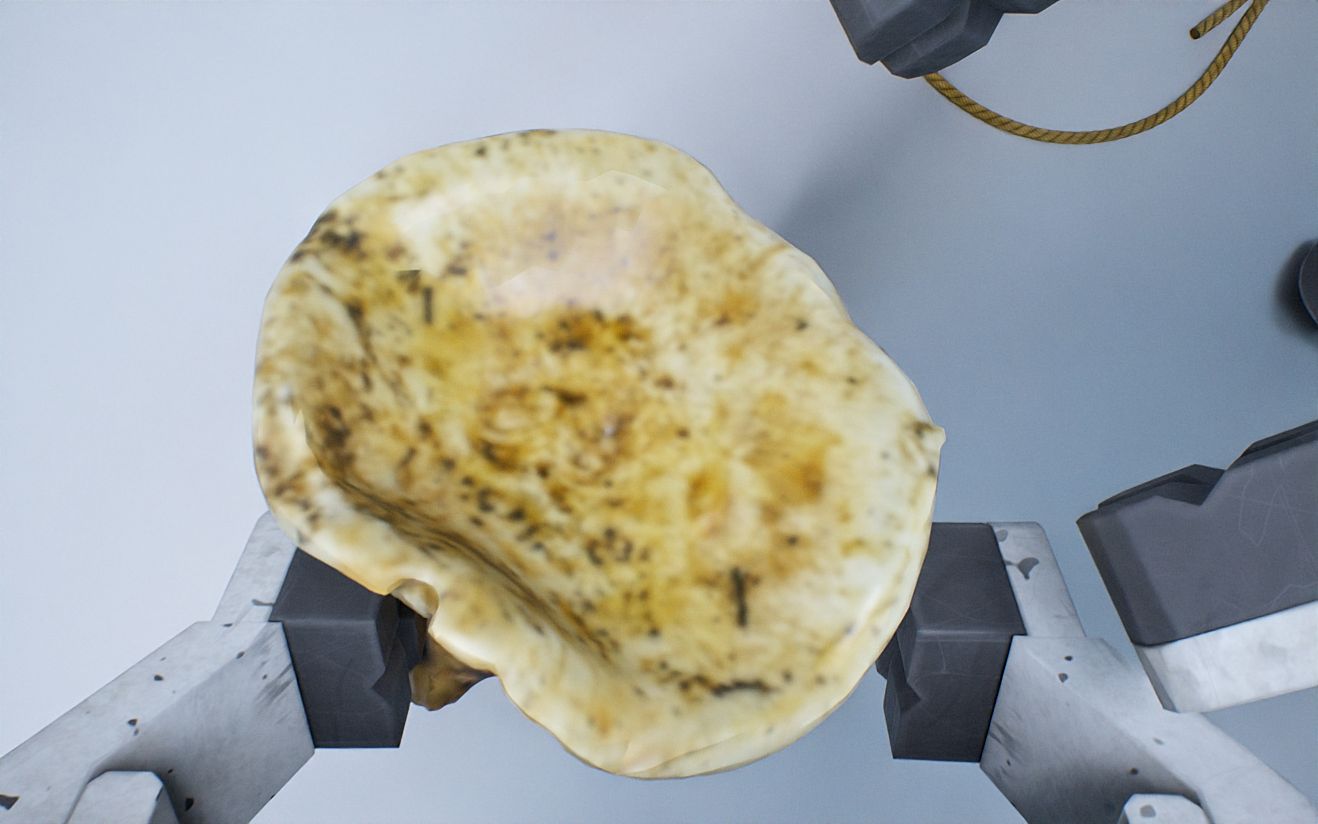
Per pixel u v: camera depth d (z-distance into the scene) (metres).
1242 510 0.075
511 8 0.438
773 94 0.445
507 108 0.432
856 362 0.109
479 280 0.114
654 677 0.096
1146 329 0.449
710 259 0.116
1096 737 0.094
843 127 0.446
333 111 0.424
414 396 0.108
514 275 0.114
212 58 0.421
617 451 0.111
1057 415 0.439
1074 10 0.466
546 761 0.399
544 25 0.438
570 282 0.115
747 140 0.441
